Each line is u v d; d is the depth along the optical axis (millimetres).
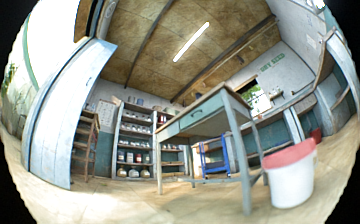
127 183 1381
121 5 1002
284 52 1474
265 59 1979
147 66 2435
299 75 1187
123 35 1582
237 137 458
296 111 992
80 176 959
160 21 1482
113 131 2173
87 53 894
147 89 3194
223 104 585
